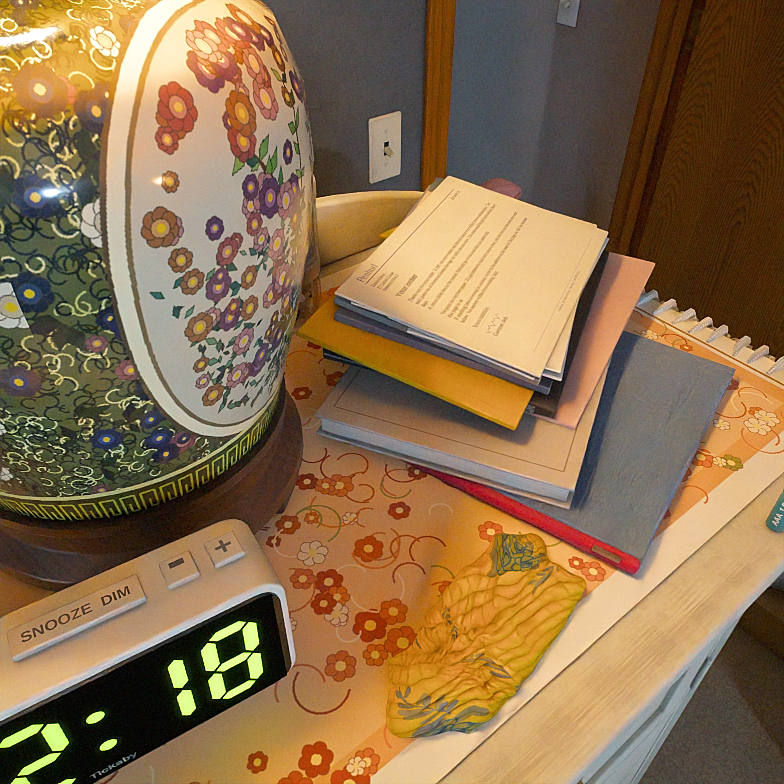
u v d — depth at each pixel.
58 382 0.247
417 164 1.290
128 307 0.238
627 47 1.902
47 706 0.251
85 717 0.266
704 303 1.889
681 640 0.354
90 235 0.217
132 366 0.255
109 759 0.291
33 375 0.242
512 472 0.402
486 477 0.417
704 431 0.456
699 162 1.736
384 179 1.258
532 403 0.430
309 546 0.396
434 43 1.155
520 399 0.424
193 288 0.251
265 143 0.253
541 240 0.527
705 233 1.802
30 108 0.200
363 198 0.620
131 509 0.331
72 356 0.241
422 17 1.129
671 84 1.743
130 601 0.272
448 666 0.329
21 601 0.369
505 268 0.491
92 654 0.260
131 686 0.270
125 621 0.271
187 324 0.258
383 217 0.646
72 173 0.208
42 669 0.256
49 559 0.350
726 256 1.783
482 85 2.368
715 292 1.850
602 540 0.388
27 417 0.258
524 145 2.331
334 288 0.603
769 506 0.421
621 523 0.396
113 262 0.226
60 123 0.204
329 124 1.124
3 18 0.207
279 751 0.312
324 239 0.614
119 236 0.222
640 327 0.559
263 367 0.322
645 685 0.336
